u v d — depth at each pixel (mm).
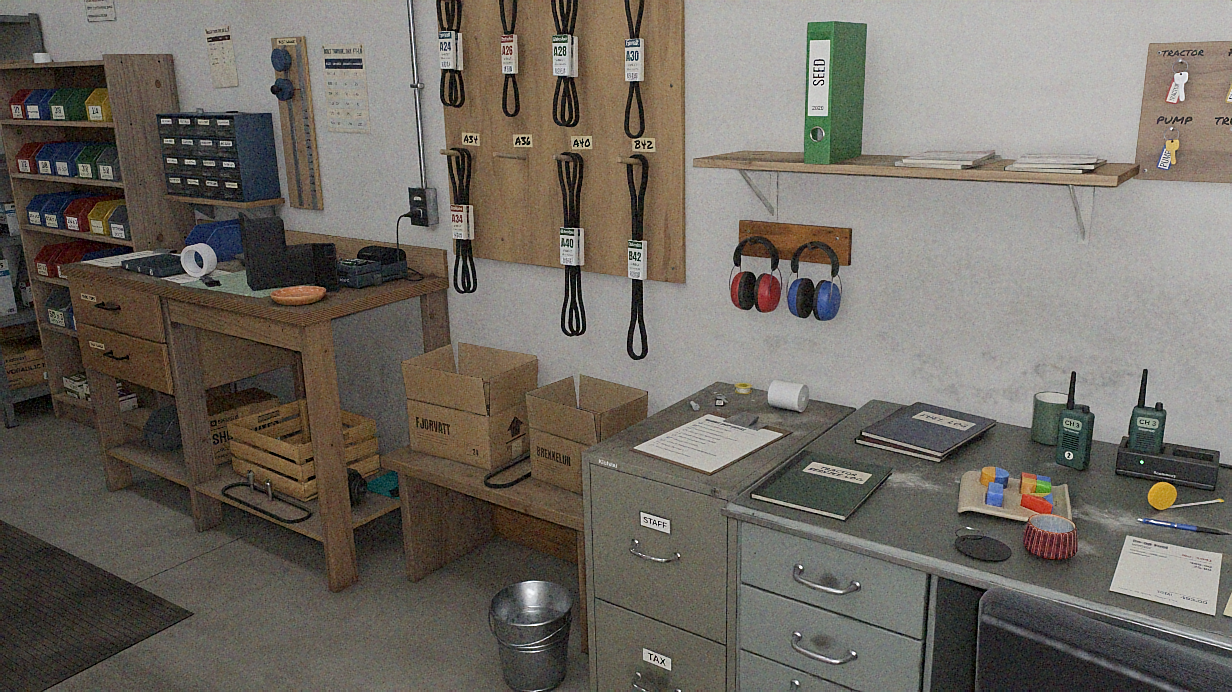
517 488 2731
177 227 3954
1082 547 1638
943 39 2110
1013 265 2133
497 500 2714
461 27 2889
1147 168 1927
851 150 2187
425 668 2630
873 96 2229
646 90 2560
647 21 2510
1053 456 2012
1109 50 1929
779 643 1861
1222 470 1925
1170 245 1945
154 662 2687
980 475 1884
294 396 3892
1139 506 1781
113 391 3747
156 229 3885
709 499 2006
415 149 3155
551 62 2722
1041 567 1577
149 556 3282
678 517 2067
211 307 3069
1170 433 2026
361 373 3599
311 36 3326
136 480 3904
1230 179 1850
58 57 4369
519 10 2746
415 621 2855
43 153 4218
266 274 3037
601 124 2671
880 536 1693
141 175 3805
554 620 2440
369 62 3187
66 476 3960
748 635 1901
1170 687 1082
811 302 2399
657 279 2681
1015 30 2021
